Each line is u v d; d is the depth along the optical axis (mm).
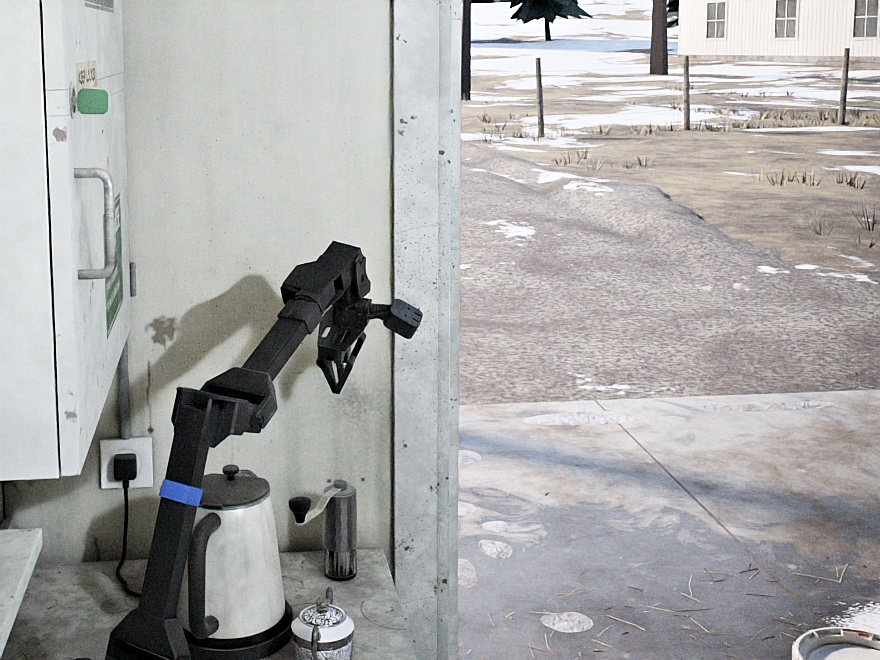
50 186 1035
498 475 4477
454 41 2006
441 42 1792
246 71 1772
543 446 4790
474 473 4499
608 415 5162
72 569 1798
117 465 1794
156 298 1804
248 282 1814
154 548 1300
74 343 1055
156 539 1302
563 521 4046
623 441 4841
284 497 1865
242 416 1320
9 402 1055
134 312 1803
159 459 1837
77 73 1106
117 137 1488
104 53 1353
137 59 1754
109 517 1842
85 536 1842
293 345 1447
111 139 1413
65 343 1054
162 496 1308
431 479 1866
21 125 1024
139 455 1820
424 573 1885
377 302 1837
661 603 3455
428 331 1833
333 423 1856
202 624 1468
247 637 1530
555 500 4230
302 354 1837
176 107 1769
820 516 4070
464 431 4981
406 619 1893
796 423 5047
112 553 1850
